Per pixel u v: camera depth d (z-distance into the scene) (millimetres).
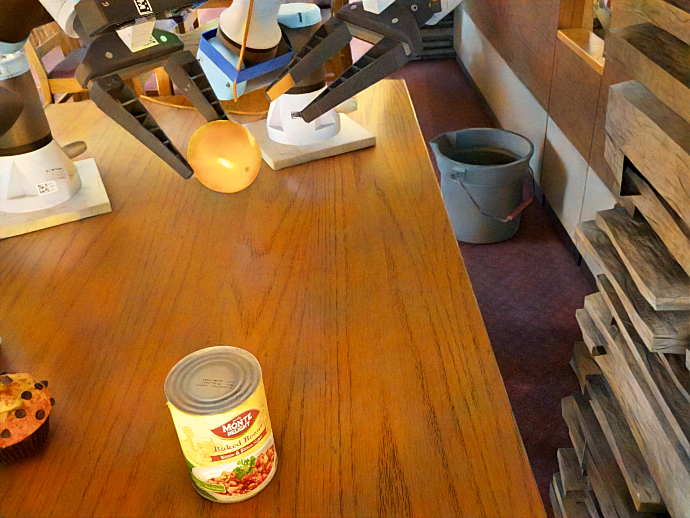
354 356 659
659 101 510
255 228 891
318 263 808
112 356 683
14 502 535
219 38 922
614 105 552
